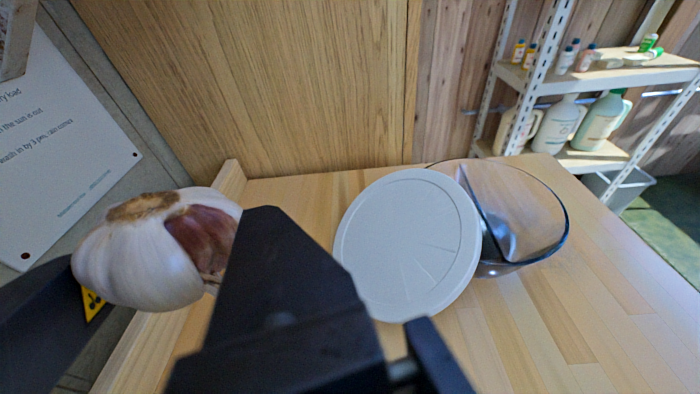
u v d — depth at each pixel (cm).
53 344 7.9
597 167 112.0
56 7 30.6
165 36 34.7
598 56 97.1
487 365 24.6
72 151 30.3
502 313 27.9
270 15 33.6
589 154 116.3
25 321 7.4
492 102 125.8
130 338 24.4
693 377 22.7
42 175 27.3
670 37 100.6
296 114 43.0
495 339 26.2
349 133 45.8
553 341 25.6
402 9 33.7
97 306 9.6
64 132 29.7
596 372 23.5
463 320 27.8
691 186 154.3
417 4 33.6
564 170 44.1
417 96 122.1
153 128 43.4
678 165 158.5
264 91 40.2
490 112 125.2
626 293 28.4
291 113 42.8
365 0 32.9
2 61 22.8
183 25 33.9
